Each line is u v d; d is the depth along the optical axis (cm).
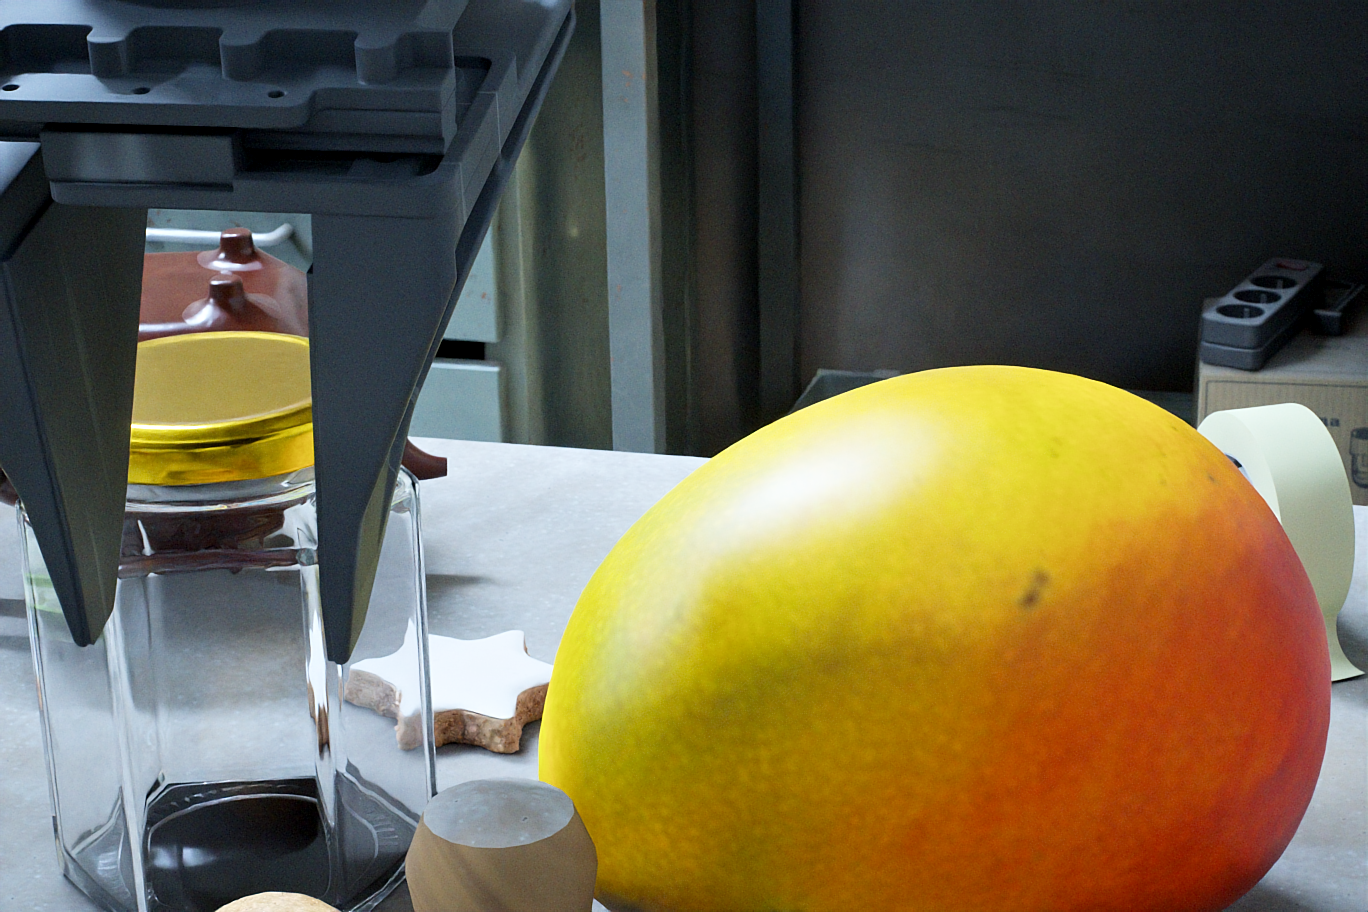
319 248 39.9
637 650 48.8
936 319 277.4
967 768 47.0
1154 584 47.7
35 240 41.9
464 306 221.8
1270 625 48.7
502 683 63.5
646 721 48.3
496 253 220.3
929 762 47.0
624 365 222.3
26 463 42.6
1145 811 47.5
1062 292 273.3
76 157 39.9
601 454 79.9
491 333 222.1
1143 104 264.7
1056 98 266.5
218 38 40.1
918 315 277.7
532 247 223.7
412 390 41.1
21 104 39.4
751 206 277.8
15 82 39.9
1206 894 49.1
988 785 47.0
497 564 72.6
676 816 48.2
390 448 41.7
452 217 39.7
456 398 224.9
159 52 40.4
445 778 61.4
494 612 69.7
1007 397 50.4
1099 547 47.8
